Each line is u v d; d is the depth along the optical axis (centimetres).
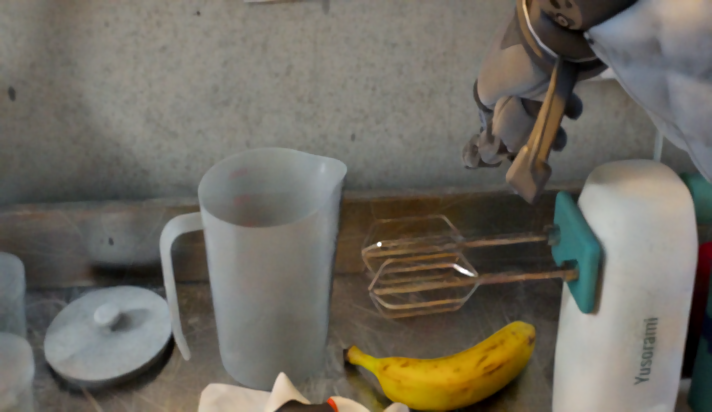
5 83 83.9
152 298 85.3
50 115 85.4
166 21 82.6
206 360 80.2
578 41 43.9
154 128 86.7
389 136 88.9
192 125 86.9
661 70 40.9
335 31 84.2
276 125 87.5
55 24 82.0
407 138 89.1
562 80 46.7
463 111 88.4
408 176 90.8
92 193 89.0
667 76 40.9
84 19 82.0
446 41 85.4
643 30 39.9
